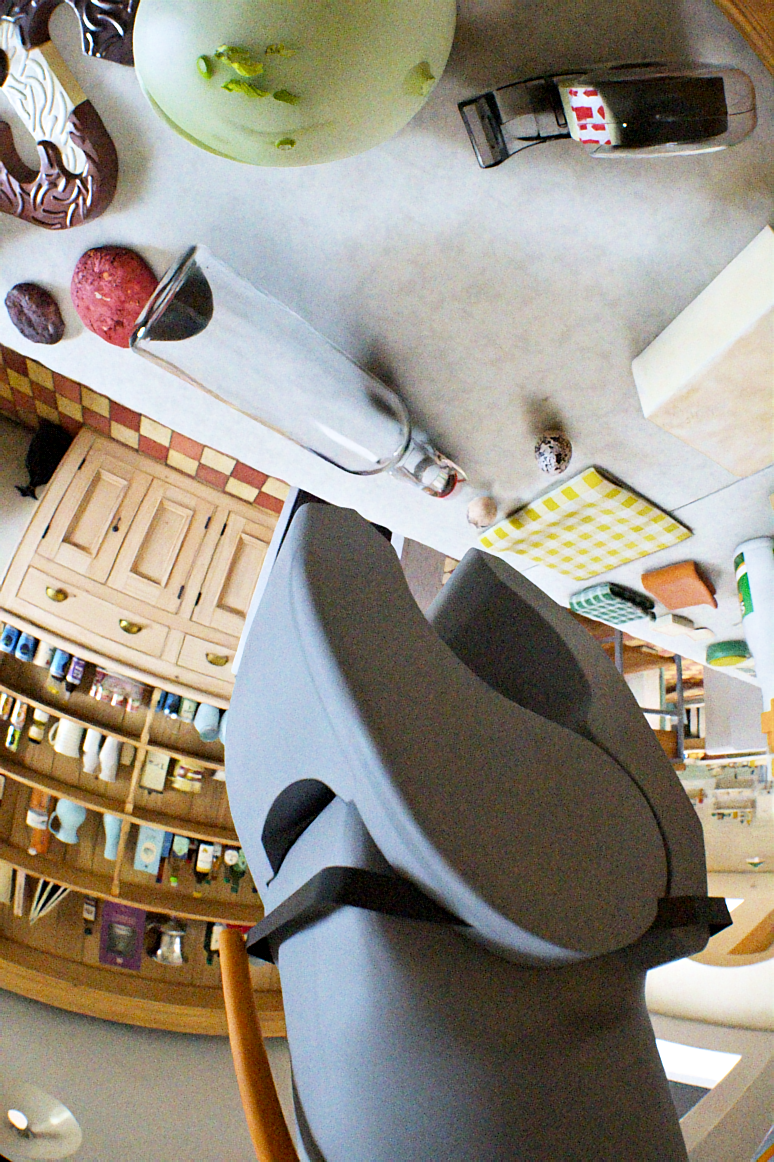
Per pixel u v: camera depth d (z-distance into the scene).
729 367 0.175
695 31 0.086
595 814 0.059
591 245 0.183
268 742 0.079
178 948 1.167
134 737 1.605
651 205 0.158
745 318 0.158
